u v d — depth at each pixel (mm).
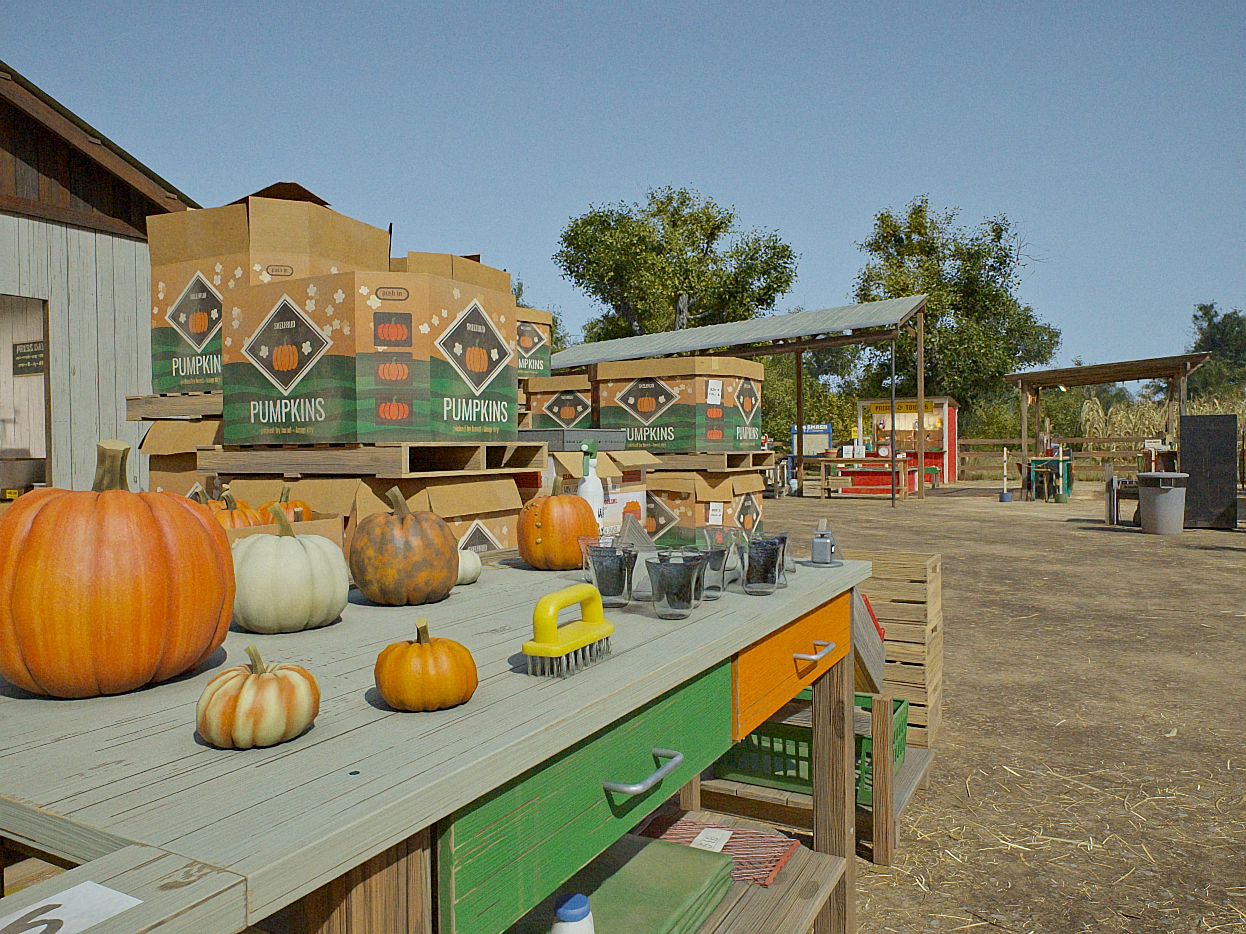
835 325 15869
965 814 2586
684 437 6424
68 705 845
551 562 1710
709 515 6407
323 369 3578
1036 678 4071
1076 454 24297
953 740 3233
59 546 838
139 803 607
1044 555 8517
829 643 1515
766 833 1880
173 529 896
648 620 1228
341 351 3528
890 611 3188
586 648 972
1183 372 15218
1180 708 3590
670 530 6486
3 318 7819
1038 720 3455
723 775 2606
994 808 2626
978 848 2368
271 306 3720
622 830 929
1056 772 2908
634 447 6623
